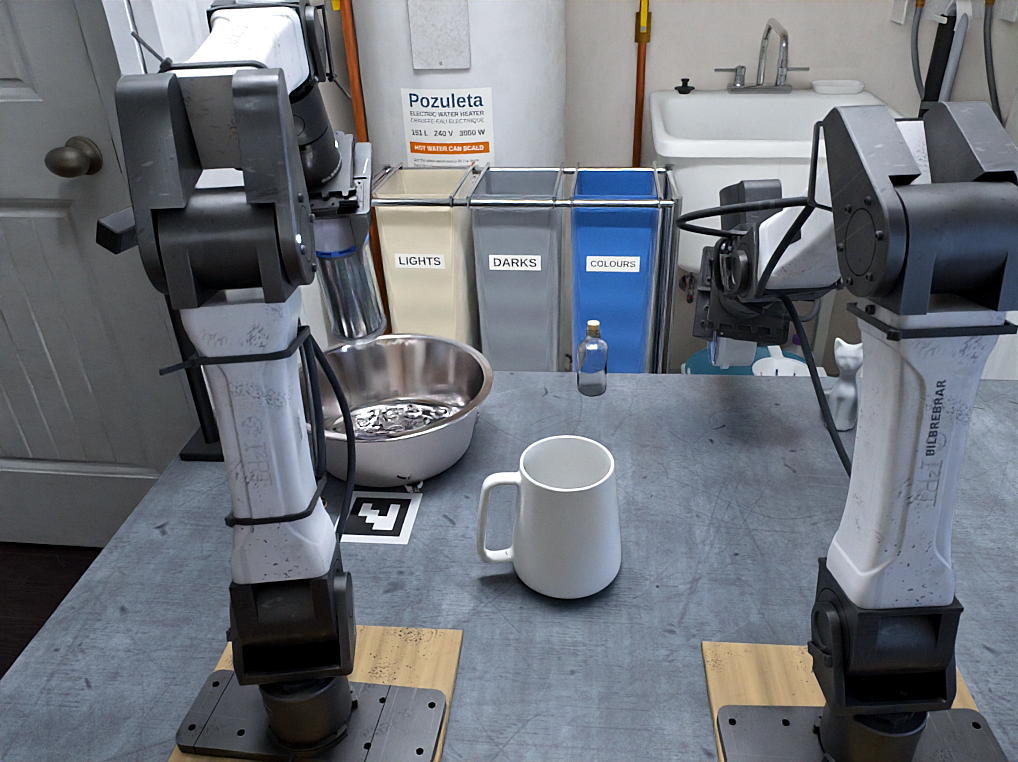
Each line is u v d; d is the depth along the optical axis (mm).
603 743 598
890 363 449
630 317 1540
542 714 621
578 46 2072
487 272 1525
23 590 1742
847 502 520
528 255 1498
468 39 1566
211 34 531
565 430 971
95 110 1300
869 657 503
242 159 441
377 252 1902
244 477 505
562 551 690
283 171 444
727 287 706
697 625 695
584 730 608
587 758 587
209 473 915
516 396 1046
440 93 1634
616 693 636
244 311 467
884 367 459
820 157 1584
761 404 1010
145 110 431
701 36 2024
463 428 878
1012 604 706
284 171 444
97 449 1690
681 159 1632
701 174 1636
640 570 757
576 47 2073
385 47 1634
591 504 674
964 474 872
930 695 526
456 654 665
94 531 1813
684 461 908
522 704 630
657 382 1067
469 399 971
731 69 1995
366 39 1673
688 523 814
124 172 1335
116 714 633
